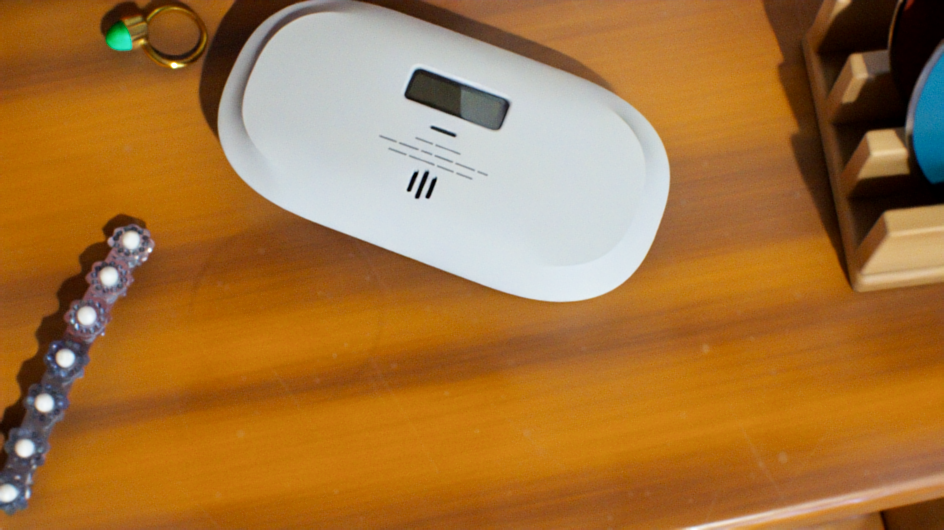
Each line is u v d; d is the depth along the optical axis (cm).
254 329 53.8
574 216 51.7
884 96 52.9
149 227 54.8
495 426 53.0
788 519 52.5
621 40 56.9
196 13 56.8
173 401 53.1
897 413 53.2
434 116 52.3
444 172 51.7
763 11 57.3
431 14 57.1
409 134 52.1
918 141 50.0
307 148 52.2
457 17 57.1
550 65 56.6
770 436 53.0
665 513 52.2
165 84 56.3
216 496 52.3
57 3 57.2
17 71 56.4
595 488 52.4
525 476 52.5
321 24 53.6
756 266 54.6
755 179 55.5
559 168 52.0
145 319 53.9
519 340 53.8
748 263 54.7
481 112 52.9
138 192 55.2
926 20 49.5
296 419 53.0
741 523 52.3
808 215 55.2
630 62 56.7
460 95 53.0
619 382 53.5
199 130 55.8
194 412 53.0
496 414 53.1
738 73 56.6
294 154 52.2
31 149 55.6
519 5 57.3
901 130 50.7
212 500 52.2
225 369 53.5
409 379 53.4
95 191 55.2
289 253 54.6
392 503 52.3
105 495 52.2
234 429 52.9
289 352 53.6
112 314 53.9
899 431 53.1
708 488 52.5
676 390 53.4
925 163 50.8
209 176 55.4
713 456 52.8
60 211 55.0
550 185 51.8
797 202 55.3
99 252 54.6
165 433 52.8
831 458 52.8
